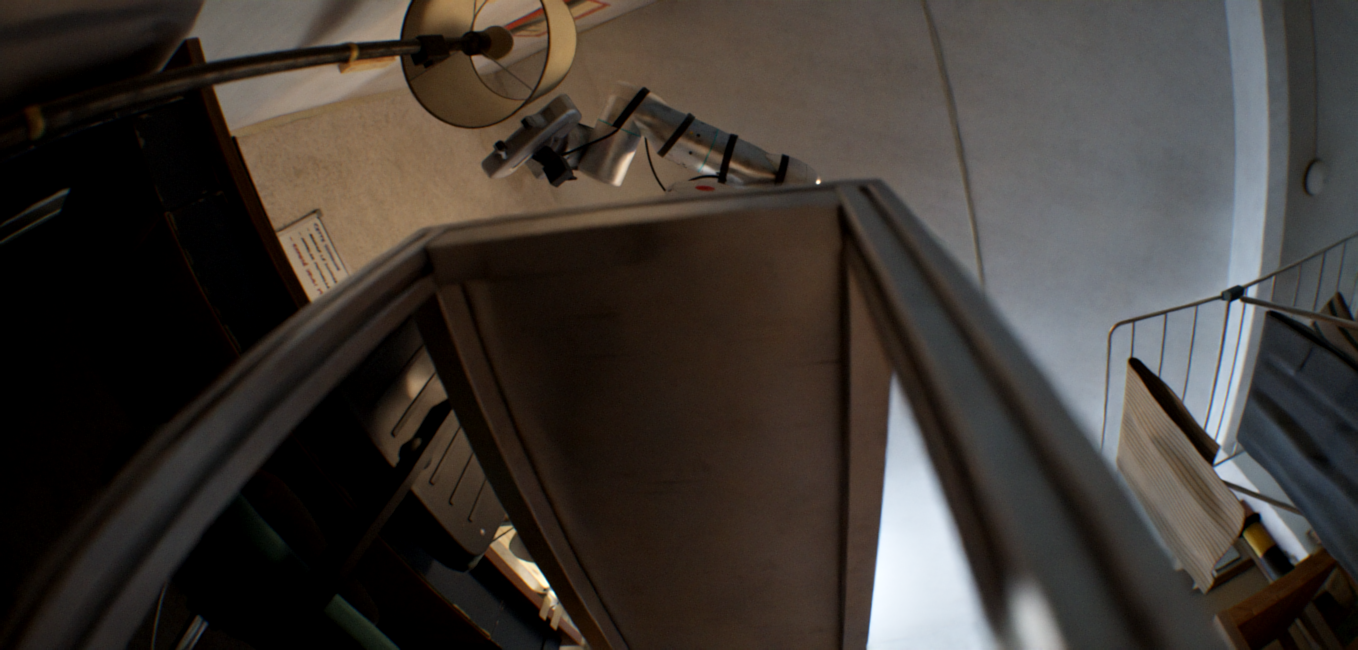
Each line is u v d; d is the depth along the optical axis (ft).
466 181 5.661
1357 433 1.731
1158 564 0.289
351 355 0.893
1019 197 7.917
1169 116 7.226
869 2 6.666
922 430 0.602
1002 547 0.356
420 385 1.930
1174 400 2.429
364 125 4.071
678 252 1.209
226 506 1.007
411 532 1.639
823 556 1.898
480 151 6.094
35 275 0.973
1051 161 7.646
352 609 1.321
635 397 1.543
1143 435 2.727
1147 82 6.999
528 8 4.110
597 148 3.310
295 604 1.058
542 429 1.604
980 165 7.697
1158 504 2.614
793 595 2.024
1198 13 6.393
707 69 7.076
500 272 1.224
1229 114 7.127
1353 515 1.721
